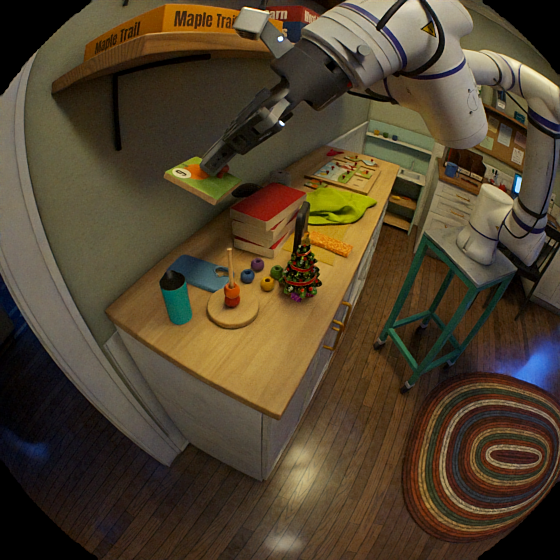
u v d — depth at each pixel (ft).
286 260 2.403
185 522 2.734
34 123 0.809
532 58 3.191
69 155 1.156
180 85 1.678
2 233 0.845
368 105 7.400
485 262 3.229
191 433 3.094
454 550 2.037
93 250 1.603
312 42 0.662
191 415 2.406
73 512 2.082
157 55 0.641
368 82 0.744
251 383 1.577
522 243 2.539
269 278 2.120
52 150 1.025
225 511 2.998
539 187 1.923
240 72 2.186
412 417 4.301
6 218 0.847
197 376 1.622
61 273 1.390
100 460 3.151
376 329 5.755
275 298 2.081
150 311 1.886
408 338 5.614
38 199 1.065
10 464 1.854
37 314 1.210
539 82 1.064
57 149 1.055
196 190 0.919
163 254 2.319
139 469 3.245
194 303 1.982
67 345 1.495
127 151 1.561
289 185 3.225
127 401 2.266
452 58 0.638
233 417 1.837
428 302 6.435
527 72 1.137
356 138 7.256
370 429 4.160
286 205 2.341
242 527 2.824
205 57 0.923
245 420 1.764
